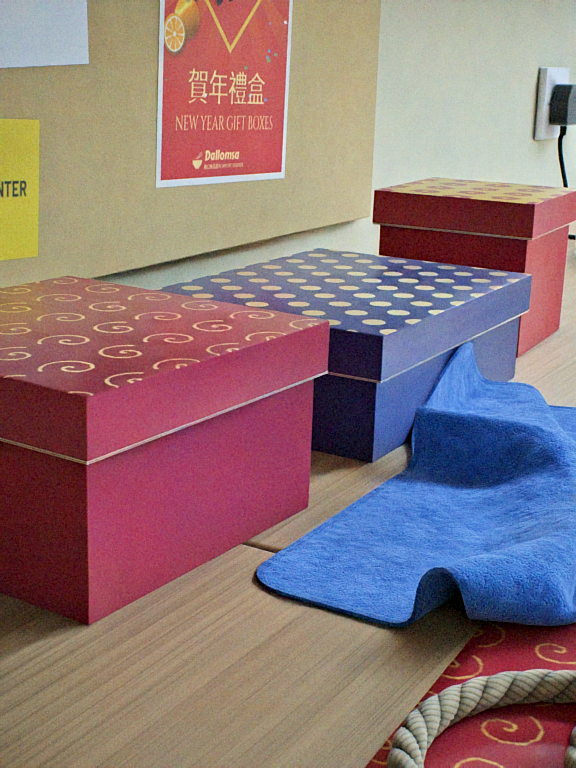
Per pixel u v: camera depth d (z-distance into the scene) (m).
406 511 0.561
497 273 0.787
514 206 0.830
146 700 0.397
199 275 0.901
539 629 0.454
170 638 0.439
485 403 0.719
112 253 0.788
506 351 0.784
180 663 0.421
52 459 0.438
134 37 0.772
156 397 0.448
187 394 0.464
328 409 0.637
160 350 0.480
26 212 0.711
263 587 0.482
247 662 0.423
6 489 0.455
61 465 0.436
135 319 0.532
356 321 0.635
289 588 0.478
